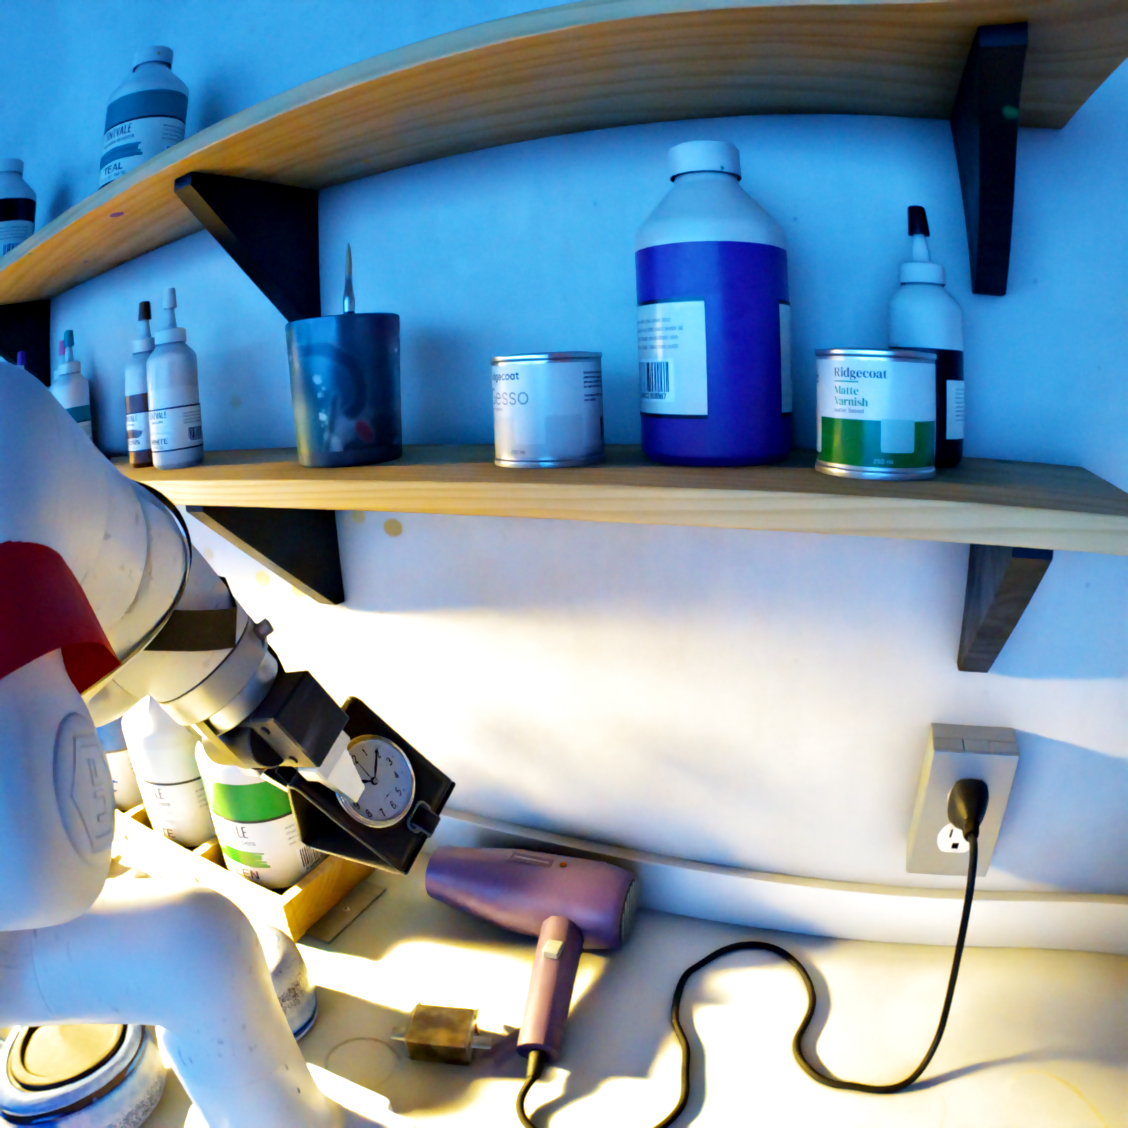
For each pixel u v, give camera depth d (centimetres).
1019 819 51.2
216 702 37.7
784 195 48.8
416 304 63.6
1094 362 41.6
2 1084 33.5
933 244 45.1
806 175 47.6
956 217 43.7
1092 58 28.1
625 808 67.0
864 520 33.8
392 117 46.6
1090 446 43.2
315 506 47.7
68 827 14.1
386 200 62.3
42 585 15.0
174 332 60.4
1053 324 42.4
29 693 14.4
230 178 54.4
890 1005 49.3
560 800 69.8
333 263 66.3
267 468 55.9
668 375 44.0
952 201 43.4
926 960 53.6
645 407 46.5
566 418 45.7
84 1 75.1
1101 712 46.5
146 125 57.3
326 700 41.1
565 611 64.7
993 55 26.9
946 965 52.2
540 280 58.4
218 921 29.0
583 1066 47.8
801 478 39.1
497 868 63.1
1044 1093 37.4
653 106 47.1
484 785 73.3
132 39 72.4
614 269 55.6
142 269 78.5
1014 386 45.1
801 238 49.2
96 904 27.3
